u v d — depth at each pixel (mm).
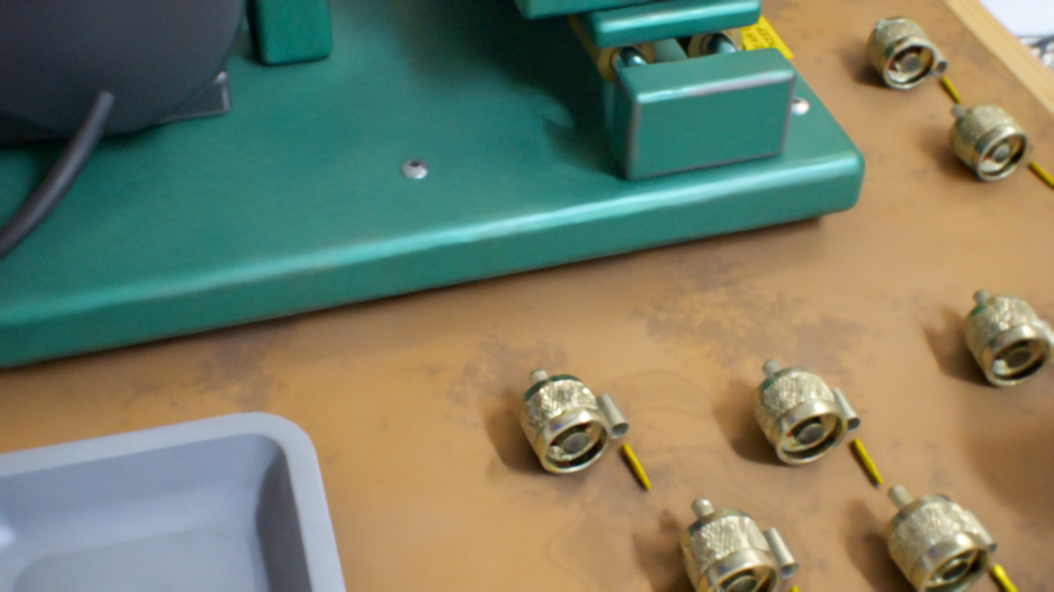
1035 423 395
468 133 436
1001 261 444
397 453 382
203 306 393
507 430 389
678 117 408
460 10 486
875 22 543
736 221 431
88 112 389
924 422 395
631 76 406
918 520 346
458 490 374
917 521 346
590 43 434
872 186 470
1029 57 528
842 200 439
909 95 509
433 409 394
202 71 403
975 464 384
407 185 417
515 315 422
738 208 428
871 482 379
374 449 383
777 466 382
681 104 405
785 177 427
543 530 365
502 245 410
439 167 423
